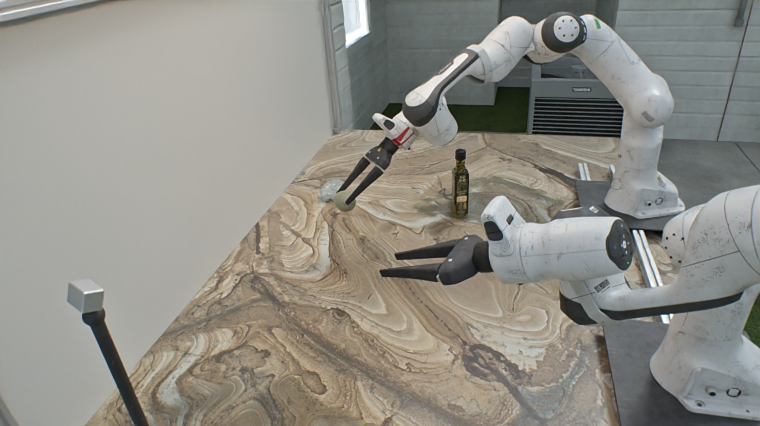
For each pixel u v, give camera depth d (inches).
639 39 154.98
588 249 26.08
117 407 41.34
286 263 57.90
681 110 161.34
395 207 67.58
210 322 49.88
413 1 196.20
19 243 33.57
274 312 50.59
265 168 67.83
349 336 46.96
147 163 45.39
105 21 39.57
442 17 196.08
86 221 39.03
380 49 198.53
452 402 39.76
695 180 140.64
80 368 39.22
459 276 30.63
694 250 23.68
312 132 83.24
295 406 40.41
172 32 47.55
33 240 34.60
